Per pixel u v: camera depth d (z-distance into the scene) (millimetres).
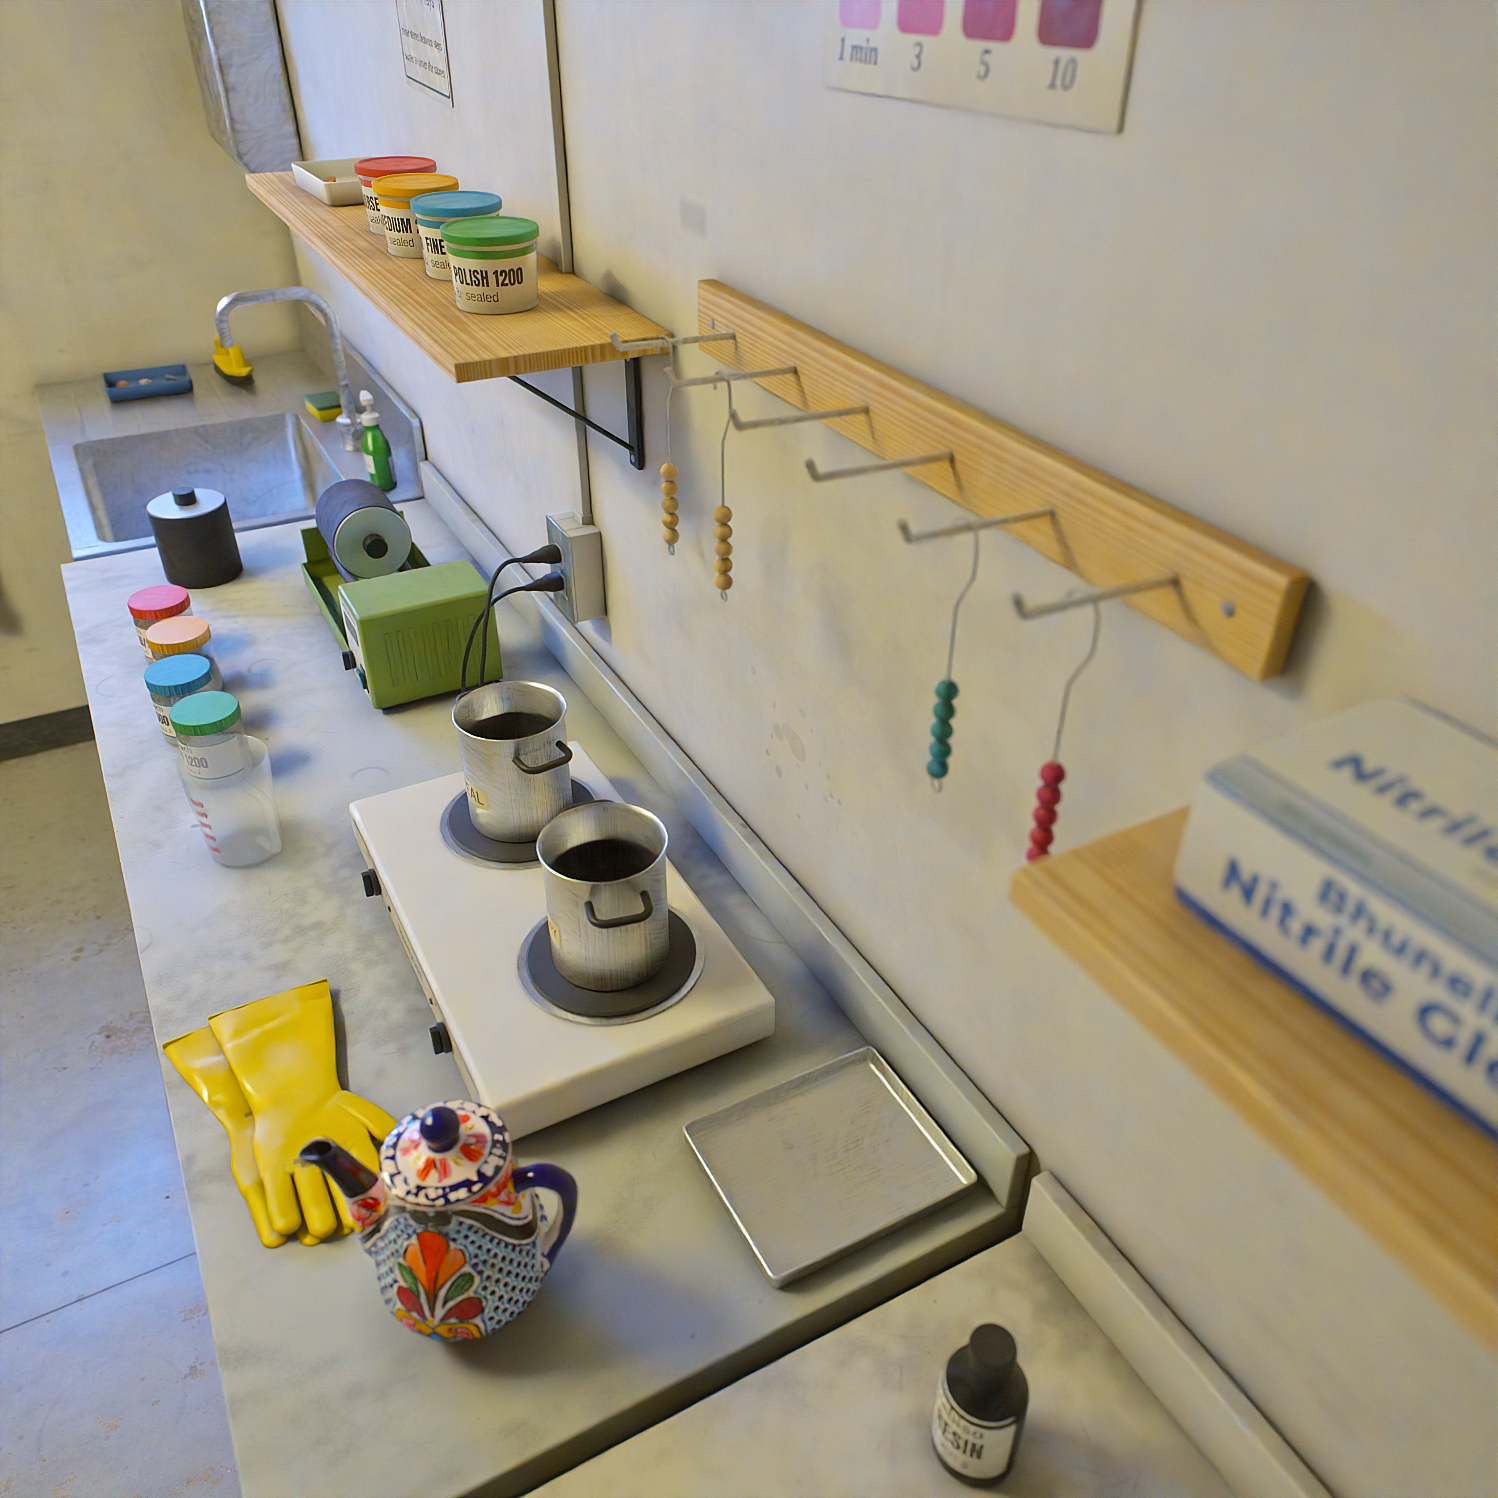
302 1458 880
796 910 1266
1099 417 731
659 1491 863
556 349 1159
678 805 1498
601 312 1261
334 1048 1173
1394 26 523
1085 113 678
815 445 1028
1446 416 546
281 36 2383
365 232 1542
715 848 1425
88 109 2569
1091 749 818
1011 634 861
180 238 2758
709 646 1339
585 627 1706
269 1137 1086
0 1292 1958
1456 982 417
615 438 1341
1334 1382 777
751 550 1186
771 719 1248
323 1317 966
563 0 1231
